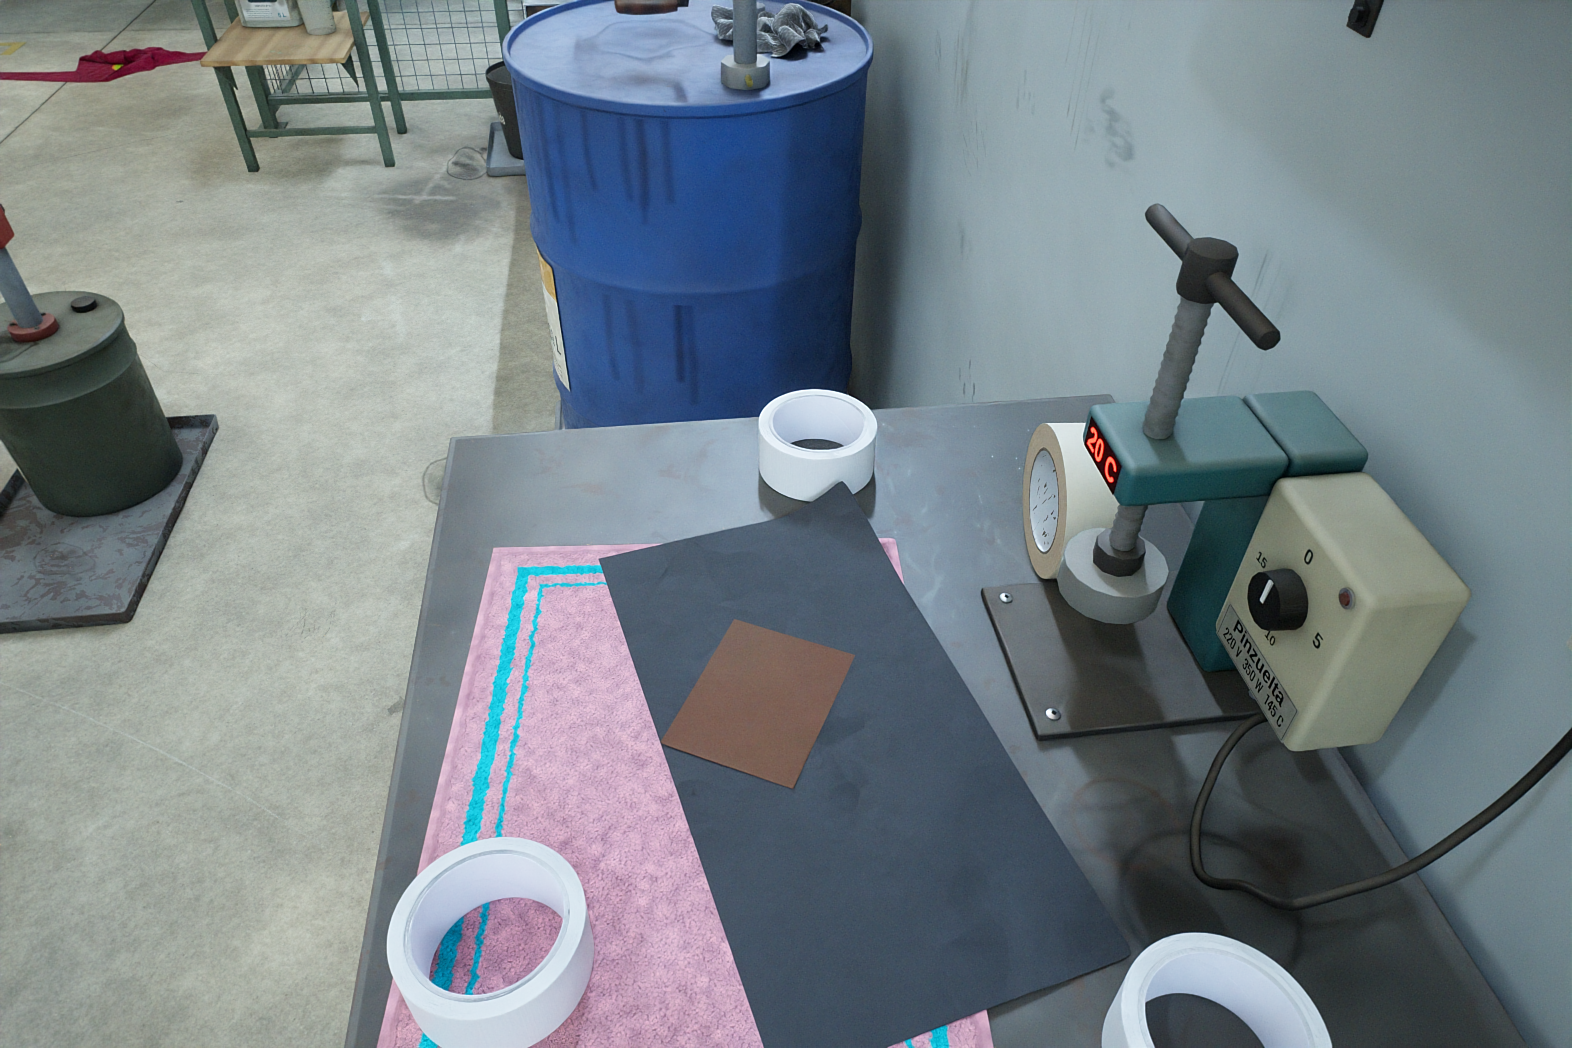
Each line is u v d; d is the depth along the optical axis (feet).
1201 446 2.000
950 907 1.969
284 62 9.966
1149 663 2.420
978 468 2.996
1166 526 2.821
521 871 1.903
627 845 2.057
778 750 2.229
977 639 2.502
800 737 2.255
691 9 5.905
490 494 2.872
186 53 13.851
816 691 2.351
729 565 2.654
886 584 2.613
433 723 2.288
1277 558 2.003
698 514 2.825
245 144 10.940
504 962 1.877
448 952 1.889
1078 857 2.071
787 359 5.803
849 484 2.860
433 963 1.874
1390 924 1.977
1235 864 2.066
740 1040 1.783
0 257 6.152
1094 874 2.044
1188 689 2.364
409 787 2.165
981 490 2.922
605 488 2.900
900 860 2.041
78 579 6.532
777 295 5.493
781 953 1.897
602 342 5.693
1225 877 2.044
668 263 5.237
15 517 6.954
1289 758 2.259
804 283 5.564
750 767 2.194
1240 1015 1.835
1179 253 1.854
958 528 2.801
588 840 2.064
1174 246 1.869
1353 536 1.863
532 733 2.255
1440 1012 1.854
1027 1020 1.831
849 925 1.939
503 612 2.521
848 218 5.661
